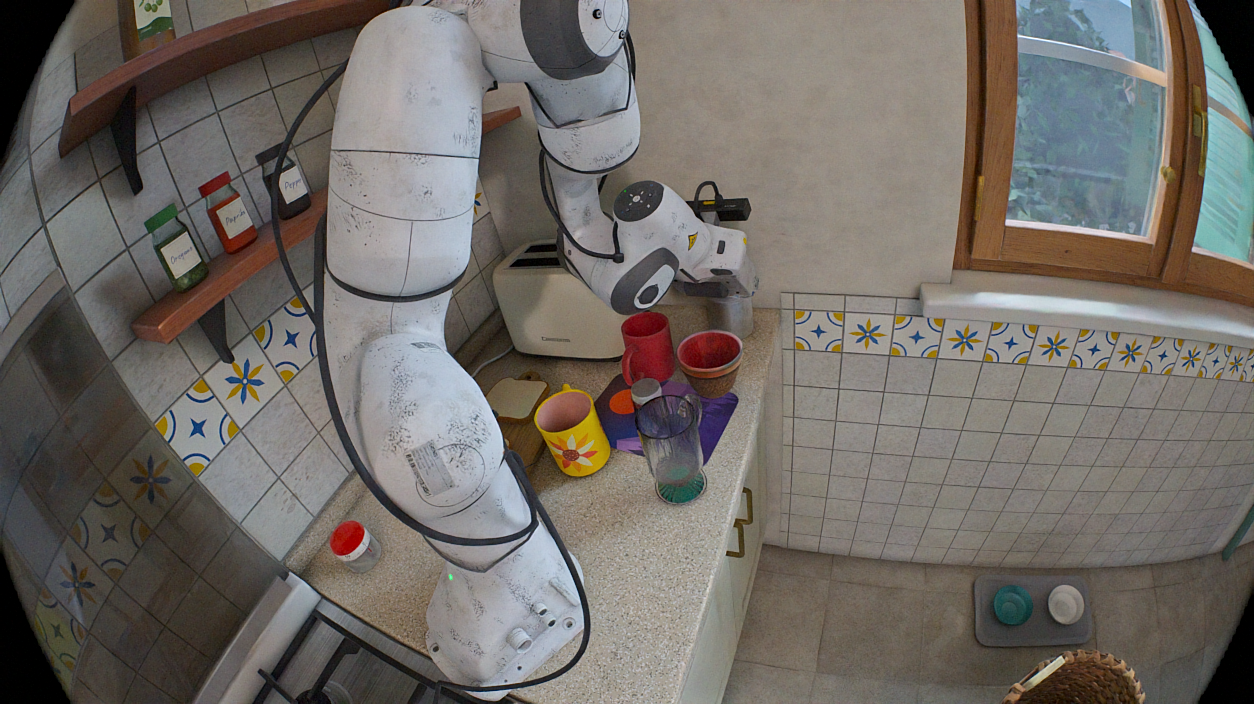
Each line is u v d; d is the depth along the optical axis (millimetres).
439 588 502
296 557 638
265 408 608
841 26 617
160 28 291
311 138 635
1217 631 556
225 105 486
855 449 1127
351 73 263
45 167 243
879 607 1247
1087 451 869
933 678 1030
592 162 492
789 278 926
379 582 620
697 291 800
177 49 296
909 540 1268
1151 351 670
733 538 896
